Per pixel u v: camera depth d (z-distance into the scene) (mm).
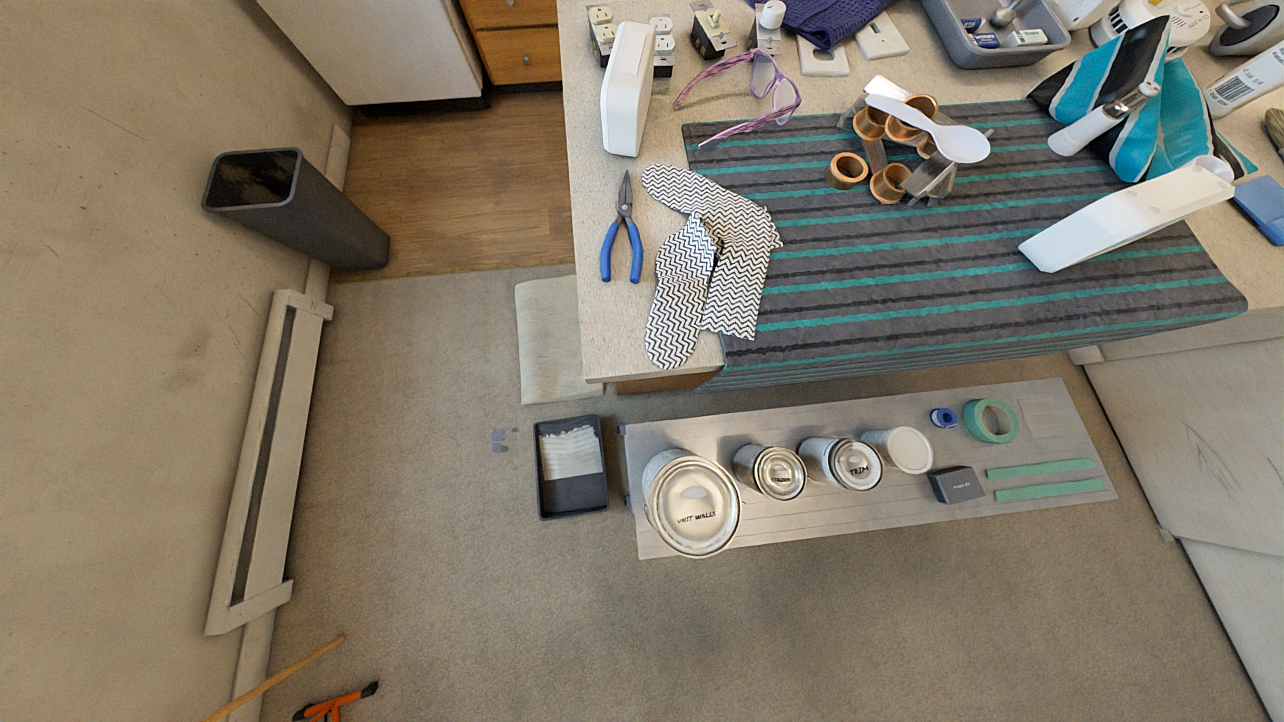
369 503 1102
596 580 1048
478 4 1211
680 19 433
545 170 1488
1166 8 393
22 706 596
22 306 638
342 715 948
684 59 413
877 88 346
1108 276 330
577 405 1199
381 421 1176
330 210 1076
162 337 830
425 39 1220
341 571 1047
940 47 424
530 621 1016
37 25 689
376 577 1044
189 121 931
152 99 857
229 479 938
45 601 630
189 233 905
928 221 345
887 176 352
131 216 797
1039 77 411
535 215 1421
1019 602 1043
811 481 666
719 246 332
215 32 1019
